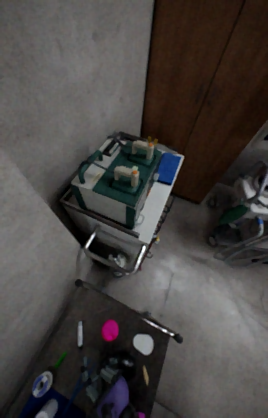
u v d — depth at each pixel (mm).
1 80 358
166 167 844
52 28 416
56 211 738
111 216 628
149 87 1148
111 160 602
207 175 1534
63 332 604
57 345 583
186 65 967
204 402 1064
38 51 406
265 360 1191
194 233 1740
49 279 524
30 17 363
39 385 513
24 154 479
